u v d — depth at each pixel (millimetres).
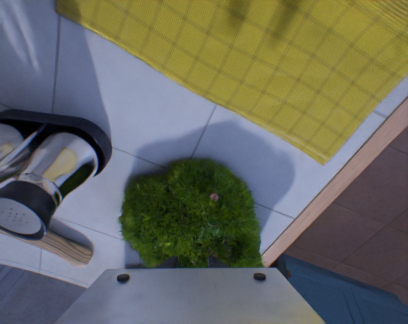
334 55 223
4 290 1282
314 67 230
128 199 309
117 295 113
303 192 311
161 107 267
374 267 1748
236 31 220
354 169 285
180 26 221
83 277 460
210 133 278
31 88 268
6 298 1281
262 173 301
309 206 320
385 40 211
